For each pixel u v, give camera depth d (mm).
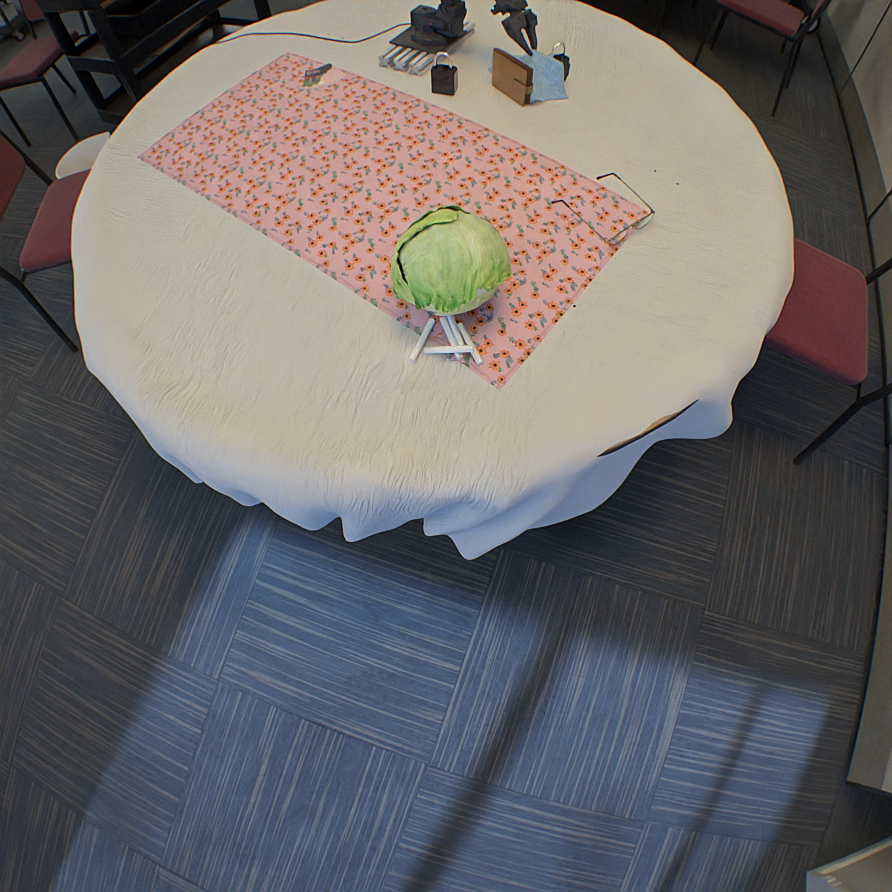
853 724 1243
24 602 1385
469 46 1076
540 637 1364
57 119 2201
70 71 2395
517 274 839
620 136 960
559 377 778
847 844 1119
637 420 751
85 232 882
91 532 1460
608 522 1460
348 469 717
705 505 1470
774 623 1354
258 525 1467
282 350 800
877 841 1109
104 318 808
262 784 1238
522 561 1429
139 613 1384
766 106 2110
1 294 1788
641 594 1394
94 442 1556
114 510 1483
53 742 1248
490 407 764
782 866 1119
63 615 1376
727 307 821
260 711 1303
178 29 1605
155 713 1293
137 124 1008
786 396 1581
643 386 772
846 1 1988
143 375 778
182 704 1304
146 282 854
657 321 810
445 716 1301
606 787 1230
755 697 1290
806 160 1979
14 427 1582
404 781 1246
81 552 1440
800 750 1231
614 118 980
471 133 957
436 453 740
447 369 784
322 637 1368
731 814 1185
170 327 820
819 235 1820
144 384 770
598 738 1274
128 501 1492
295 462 721
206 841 1179
